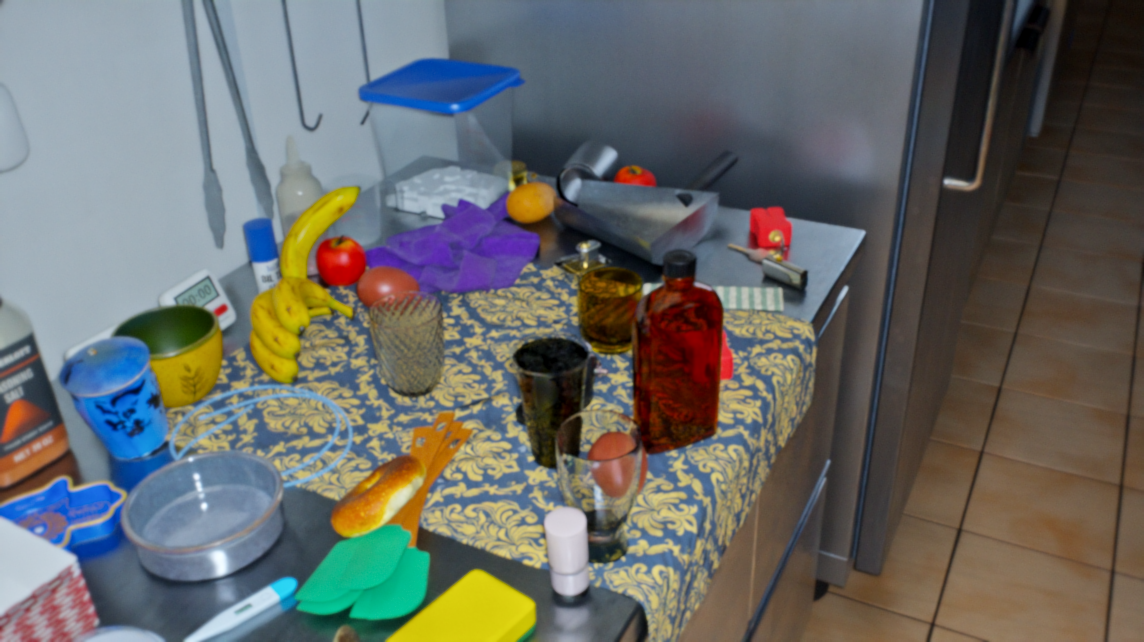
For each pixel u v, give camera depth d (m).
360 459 1.089
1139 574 2.173
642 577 0.930
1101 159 4.084
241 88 1.429
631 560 0.948
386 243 1.524
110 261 1.297
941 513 2.351
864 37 1.488
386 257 1.436
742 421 1.126
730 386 1.185
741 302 1.345
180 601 0.923
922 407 2.006
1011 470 2.474
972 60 1.570
